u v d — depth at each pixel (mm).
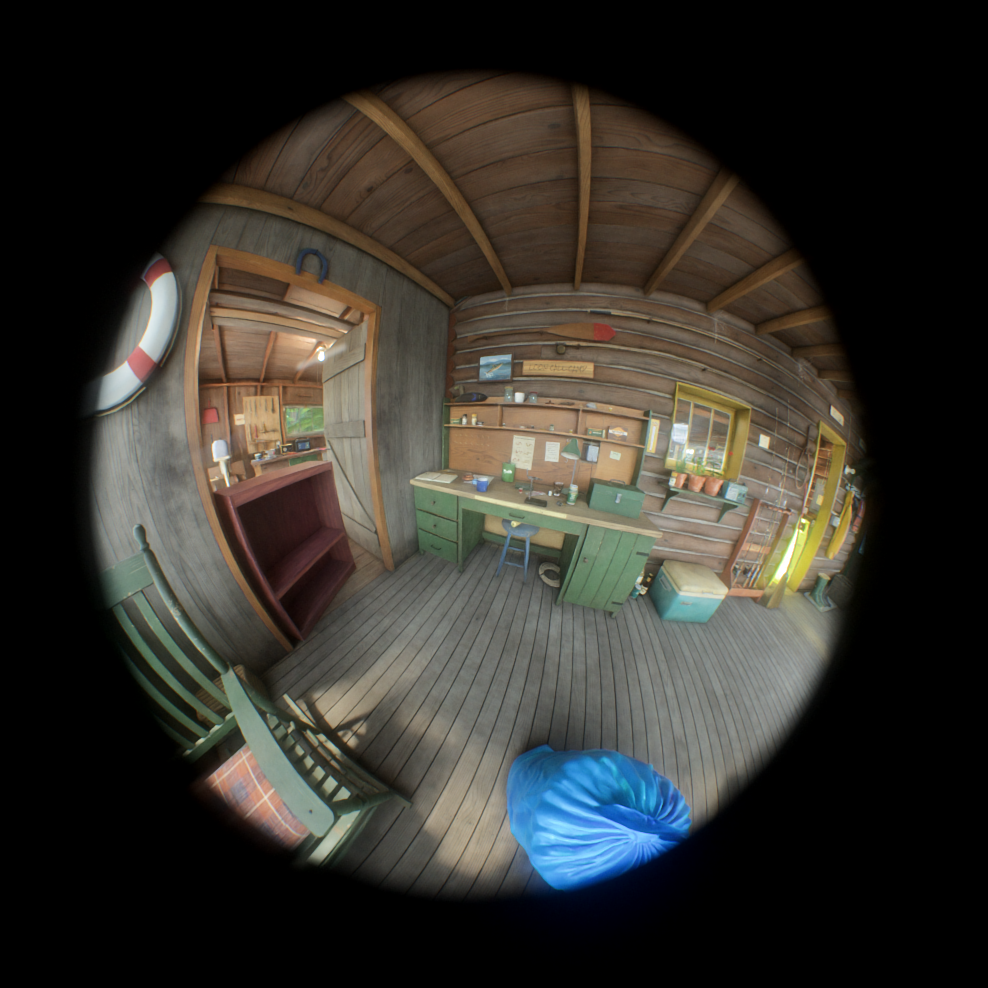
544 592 1310
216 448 993
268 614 504
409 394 1310
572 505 1086
